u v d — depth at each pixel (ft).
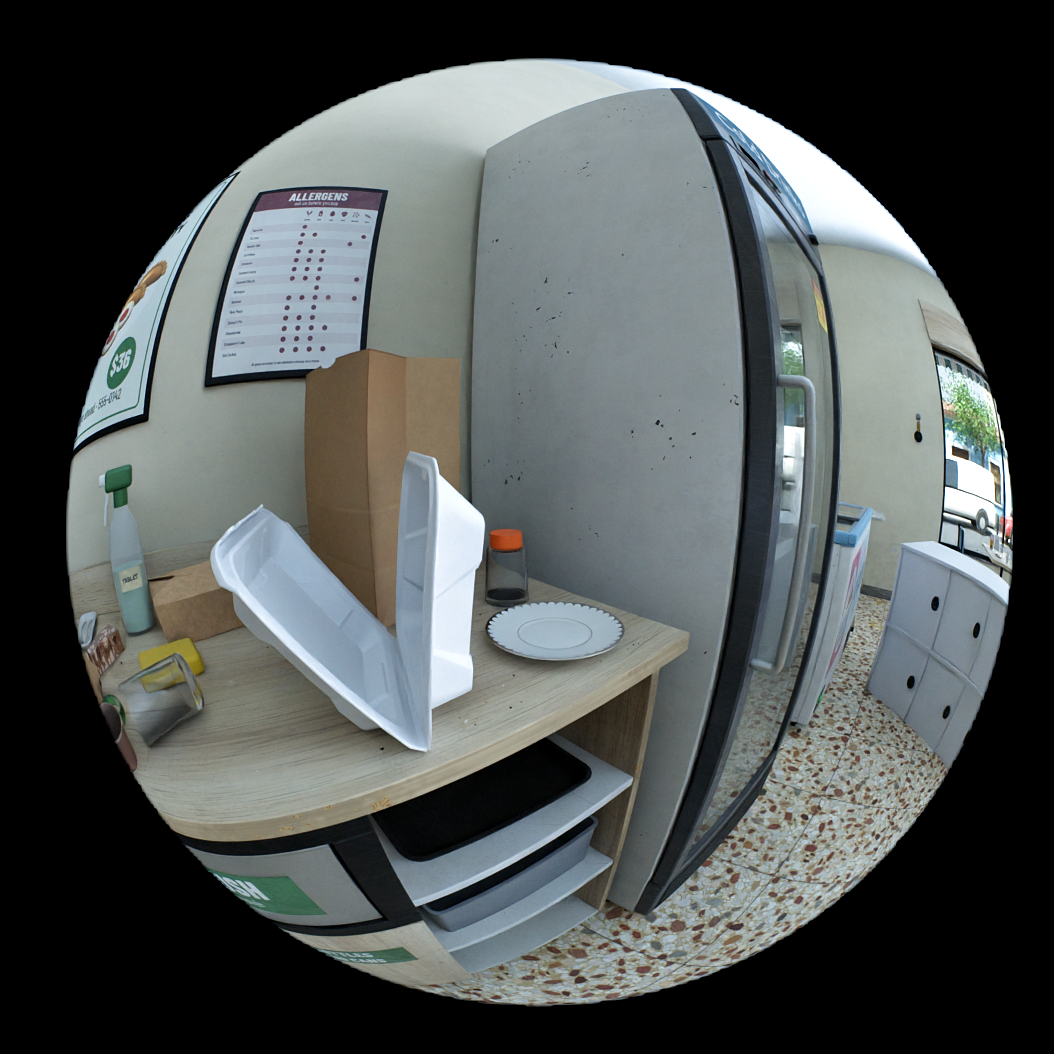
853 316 8.537
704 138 1.257
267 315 1.909
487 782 1.912
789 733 4.920
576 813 1.712
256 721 0.991
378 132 1.834
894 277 6.600
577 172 1.916
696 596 1.906
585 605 1.879
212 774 0.692
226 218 1.373
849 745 4.242
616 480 2.160
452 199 2.535
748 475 1.658
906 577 4.816
